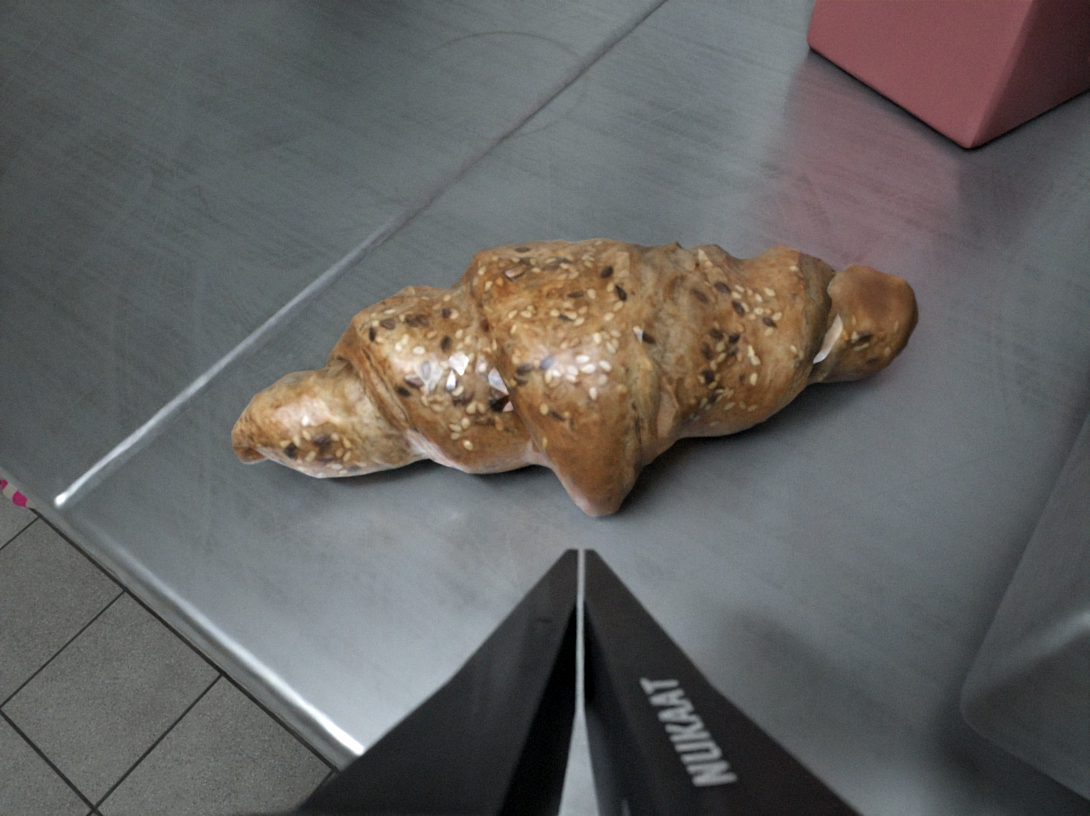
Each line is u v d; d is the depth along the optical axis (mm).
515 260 194
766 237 260
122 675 1121
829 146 283
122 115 310
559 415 180
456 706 84
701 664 184
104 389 236
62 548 1235
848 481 209
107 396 234
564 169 282
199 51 332
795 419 220
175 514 212
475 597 195
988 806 166
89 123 308
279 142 297
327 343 242
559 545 202
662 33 326
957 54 263
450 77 315
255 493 214
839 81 304
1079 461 173
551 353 180
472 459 196
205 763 1052
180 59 330
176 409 232
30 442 226
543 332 181
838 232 260
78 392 235
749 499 207
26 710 1099
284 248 266
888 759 172
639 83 308
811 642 186
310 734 195
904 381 226
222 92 316
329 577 200
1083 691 131
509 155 288
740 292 195
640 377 180
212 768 1048
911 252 253
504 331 186
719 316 190
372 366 193
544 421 182
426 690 184
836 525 202
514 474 214
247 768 1047
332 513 210
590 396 179
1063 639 127
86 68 329
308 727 184
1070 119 286
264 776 1040
